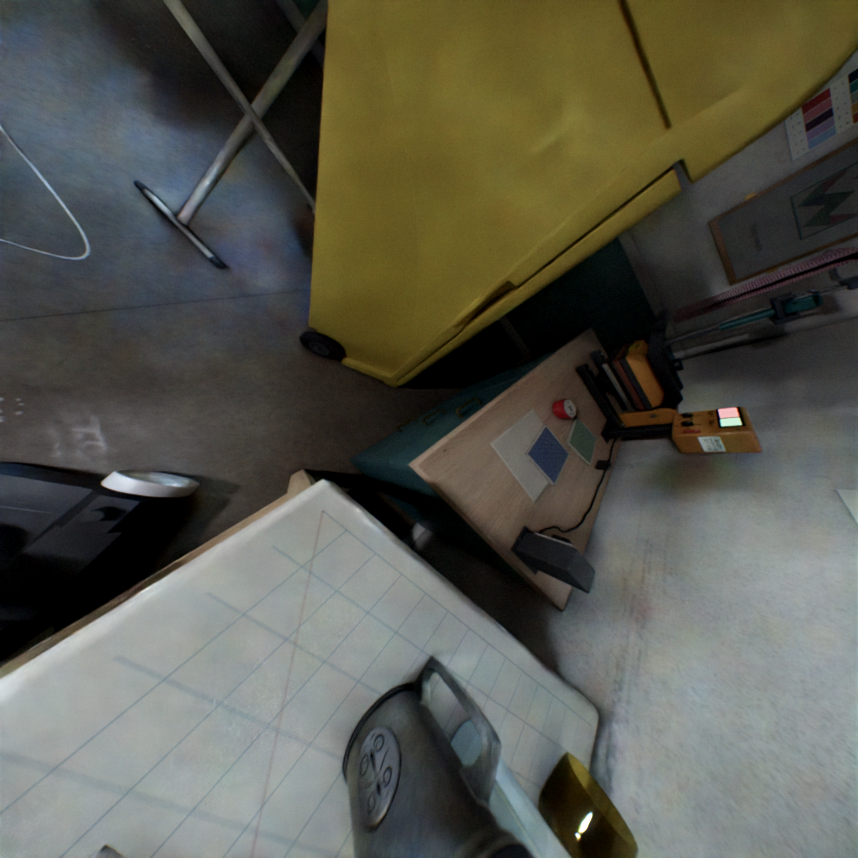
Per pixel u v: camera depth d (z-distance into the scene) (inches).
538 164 13.61
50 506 20.79
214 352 35.13
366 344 37.94
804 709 12.18
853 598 14.59
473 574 29.87
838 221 36.31
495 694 10.66
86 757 4.89
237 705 6.23
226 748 5.96
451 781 5.96
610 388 36.42
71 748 4.82
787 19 8.44
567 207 15.26
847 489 19.70
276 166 47.81
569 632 19.78
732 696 13.50
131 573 26.34
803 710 12.17
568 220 15.61
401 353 37.64
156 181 35.83
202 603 6.28
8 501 19.72
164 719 5.54
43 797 4.56
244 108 26.05
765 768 11.34
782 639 14.45
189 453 31.16
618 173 13.24
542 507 22.27
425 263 21.23
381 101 12.83
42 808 4.53
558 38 9.86
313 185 51.86
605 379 35.91
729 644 15.24
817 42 8.71
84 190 31.15
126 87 36.37
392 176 15.95
